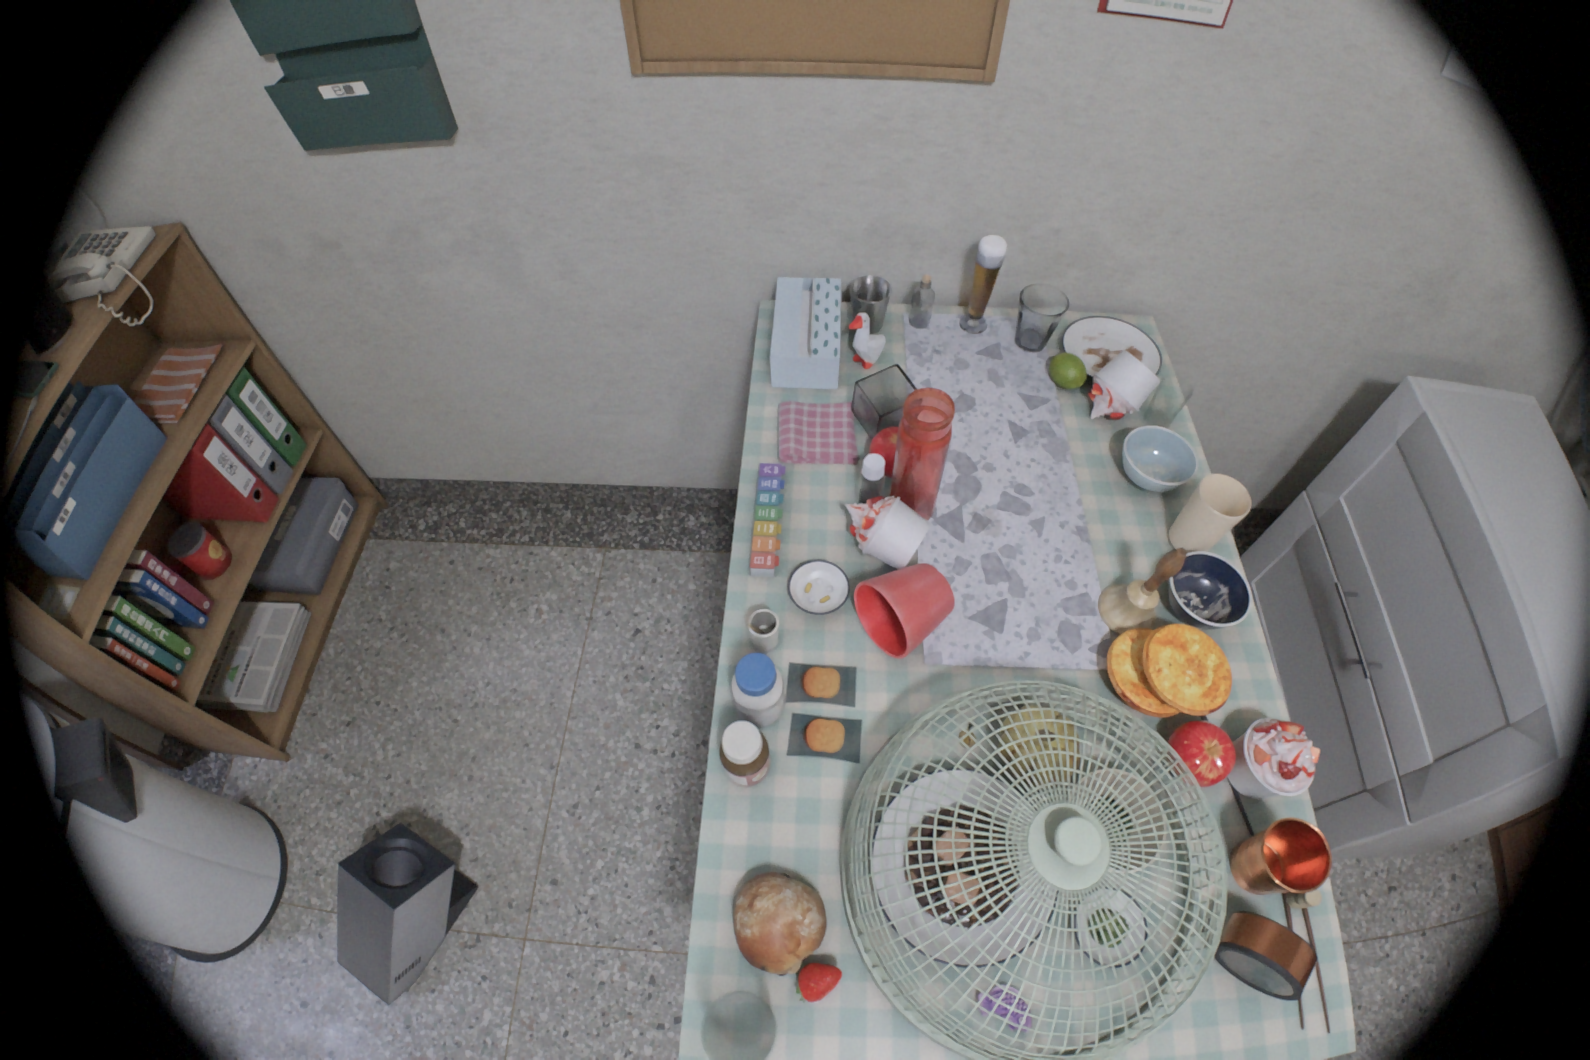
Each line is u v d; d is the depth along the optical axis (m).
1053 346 1.247
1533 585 0.958
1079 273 1.260
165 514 1.453
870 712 0.872
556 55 0.967
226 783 1.504
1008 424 1.138
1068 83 0.976
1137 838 0.768
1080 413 1.156
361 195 1.159
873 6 0.895
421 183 1.143
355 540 1.819
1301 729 0.765
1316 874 0.680
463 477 1.874
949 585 0.888
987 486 1.067
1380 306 1.259
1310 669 1.471
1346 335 1.329
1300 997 0.621
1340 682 1.359
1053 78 0.971
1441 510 1.120
